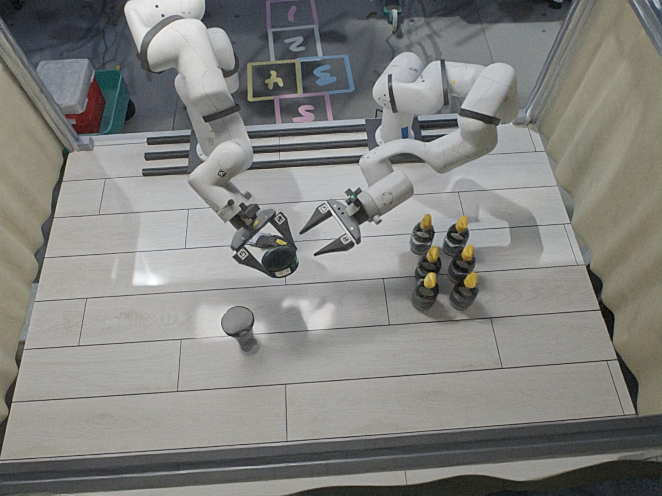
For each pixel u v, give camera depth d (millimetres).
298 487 1171
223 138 1166
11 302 1322
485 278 1423
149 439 1226
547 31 3175
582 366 1298
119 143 1681
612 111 1275
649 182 1168
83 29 3248
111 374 1305
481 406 1254
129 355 1329
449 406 1255
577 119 1456
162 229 1516
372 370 1301
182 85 1347
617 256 1317
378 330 1353
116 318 1380
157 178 1608
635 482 1923
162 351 1333
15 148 1401
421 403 1259
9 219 1348
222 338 1348
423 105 1301
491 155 1634
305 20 3255
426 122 1684
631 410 1243
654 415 641
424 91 1275
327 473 615
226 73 1343
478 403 1257
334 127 1676
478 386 1278
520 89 2933
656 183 1146
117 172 1622
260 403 1265
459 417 1242
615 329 1335
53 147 1591
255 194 1573
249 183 1593
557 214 1522
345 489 673
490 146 1193
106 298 1409
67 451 1215
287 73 3021
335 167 1619
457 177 1593
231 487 1173
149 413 1256
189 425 1241
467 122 1140
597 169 1391
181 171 1600
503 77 1146
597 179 1388
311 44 3143
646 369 1233
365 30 3199
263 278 1432
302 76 3007
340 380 1290
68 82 2281
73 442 1225
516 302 1386
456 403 1258
